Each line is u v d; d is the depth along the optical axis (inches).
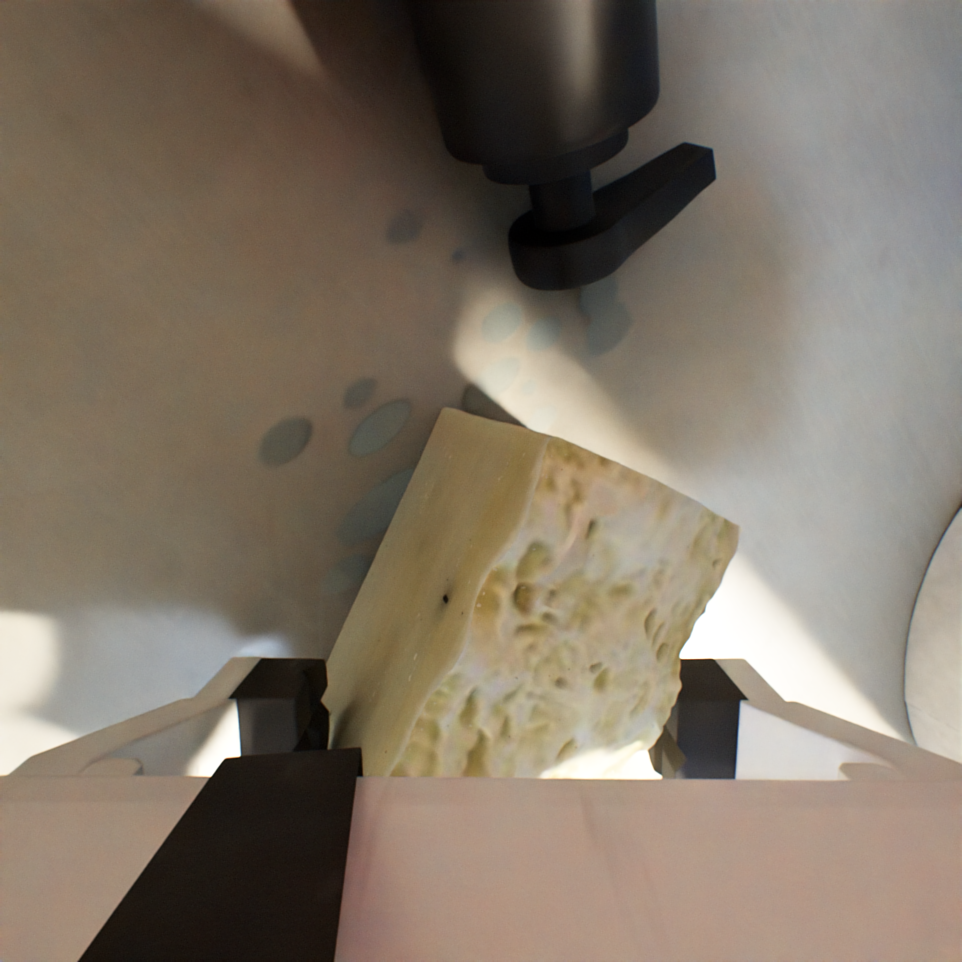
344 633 5.08
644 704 3.41
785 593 6.49
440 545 3.92
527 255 4.48
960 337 6.51
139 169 4.26
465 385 5.16
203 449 4.70
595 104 3.54
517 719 3.22
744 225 5.59
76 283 4.28
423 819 2.01
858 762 2.95
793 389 6.06
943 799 2.10
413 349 4.99
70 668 4.72
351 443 4.97
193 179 4.36
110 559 4.66
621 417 5.60
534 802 2.09
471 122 3.72
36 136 4.07
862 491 6.52
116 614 4.74
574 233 4.39
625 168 5.19
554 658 3.20
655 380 5.63
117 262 4.33
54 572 4.57
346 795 1.99
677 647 3.58
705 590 3.54
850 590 6.73
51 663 4.68
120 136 4.20
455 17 3.35
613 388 5.53
